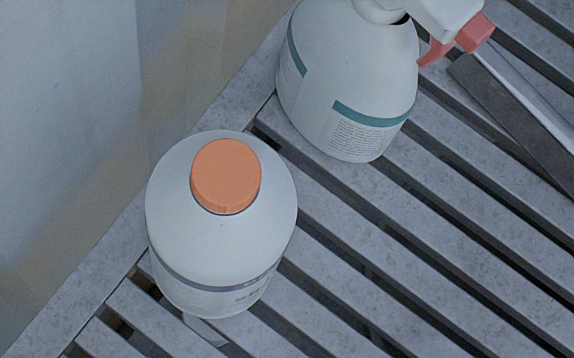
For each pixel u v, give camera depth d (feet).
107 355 2.424
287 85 2.505
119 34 2.169
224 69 3.269
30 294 2.981
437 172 2.587
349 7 2.069
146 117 3.145
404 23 2.220
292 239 2.527
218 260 1.896
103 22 2.039
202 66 3.187
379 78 2.141
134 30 2.239
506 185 2.572
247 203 1.793
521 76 2.635
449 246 2.517
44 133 2.149
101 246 2.519
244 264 1.912
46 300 3.165
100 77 2.239
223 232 1.847
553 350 4.072
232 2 2.823
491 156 2.601
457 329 2.466
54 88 2.032
